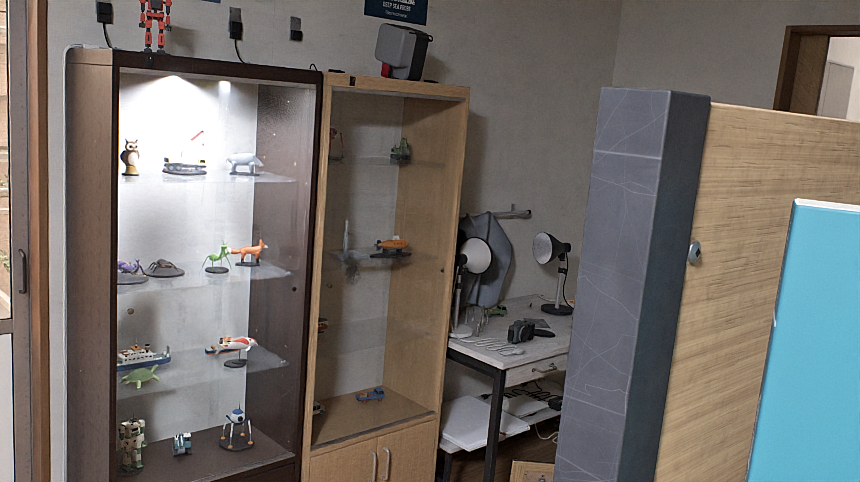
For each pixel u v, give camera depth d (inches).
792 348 9.81
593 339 9.83
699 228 10.03
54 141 80.51
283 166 91.63
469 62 120.11
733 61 129.53
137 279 80.61
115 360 75.55
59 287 83.73
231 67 78.07
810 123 11.90
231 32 91.17
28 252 84.22
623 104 9.29
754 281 11.58
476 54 120.83
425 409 111.27
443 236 106.95
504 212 128.97
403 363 115.17
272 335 95.97
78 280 80.60
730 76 130.08
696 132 9.40
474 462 133.92
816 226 9.51
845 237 9.39
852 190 13.80
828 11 117.89
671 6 137.33
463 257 111.38
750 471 10.24
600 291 9.70
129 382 81.80
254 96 94.70
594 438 9.91
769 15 124.59
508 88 127.47
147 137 86.47
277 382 95.78
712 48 132.13
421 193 109.81
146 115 85.91
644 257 9.20
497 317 124.49
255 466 89.96
